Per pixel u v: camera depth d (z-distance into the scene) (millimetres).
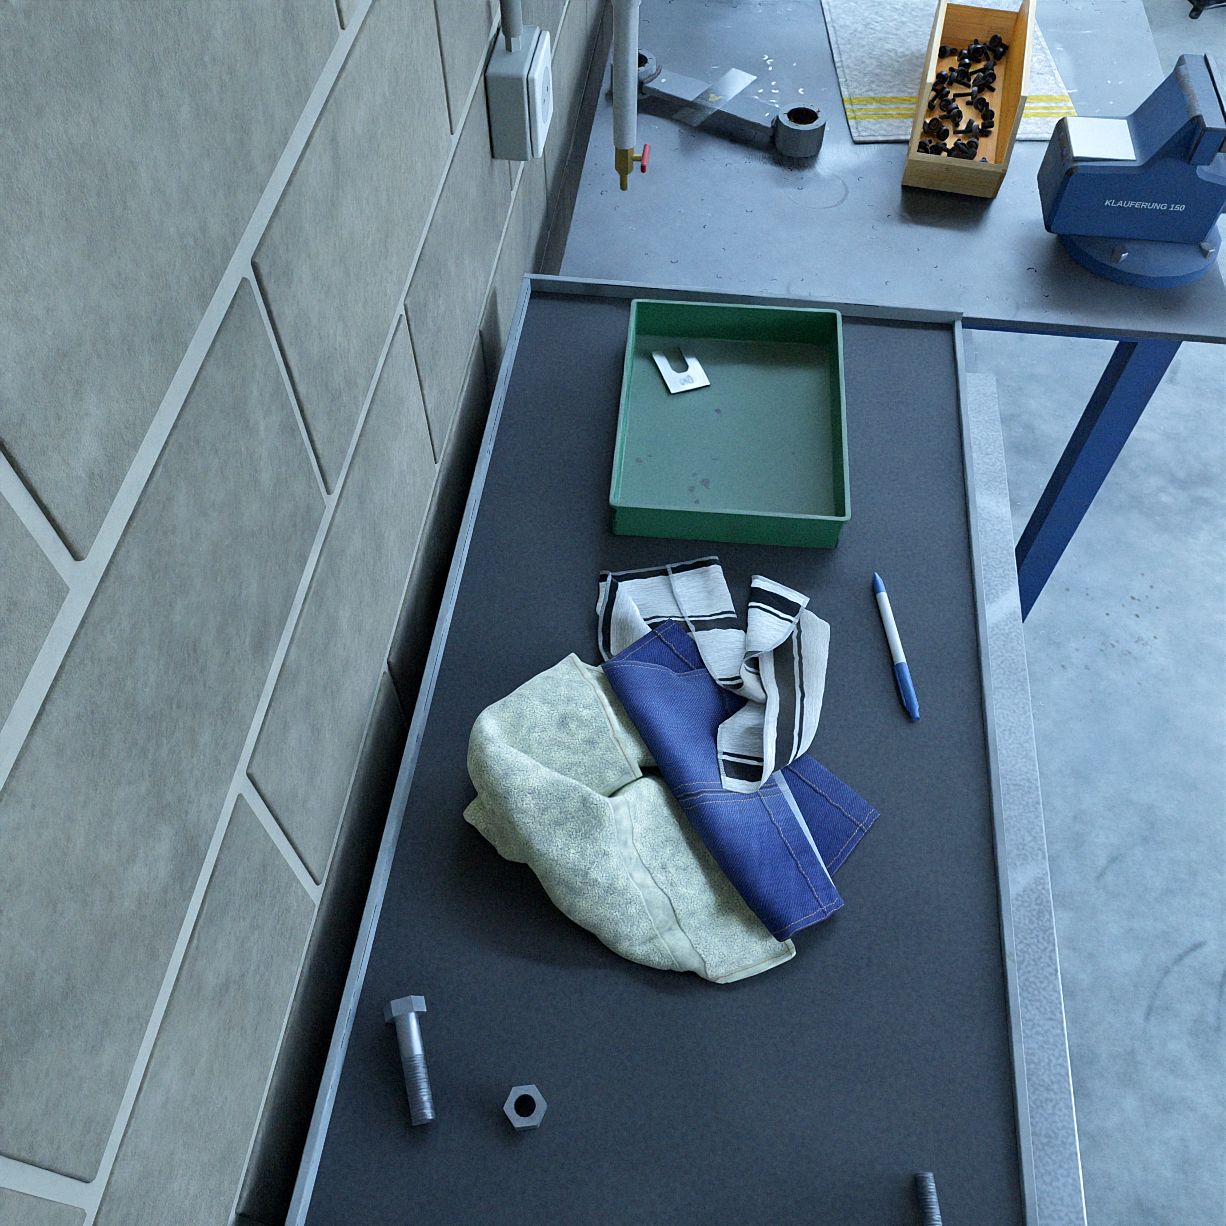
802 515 928
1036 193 1418
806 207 1403
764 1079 720
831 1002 747
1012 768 906
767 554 961
